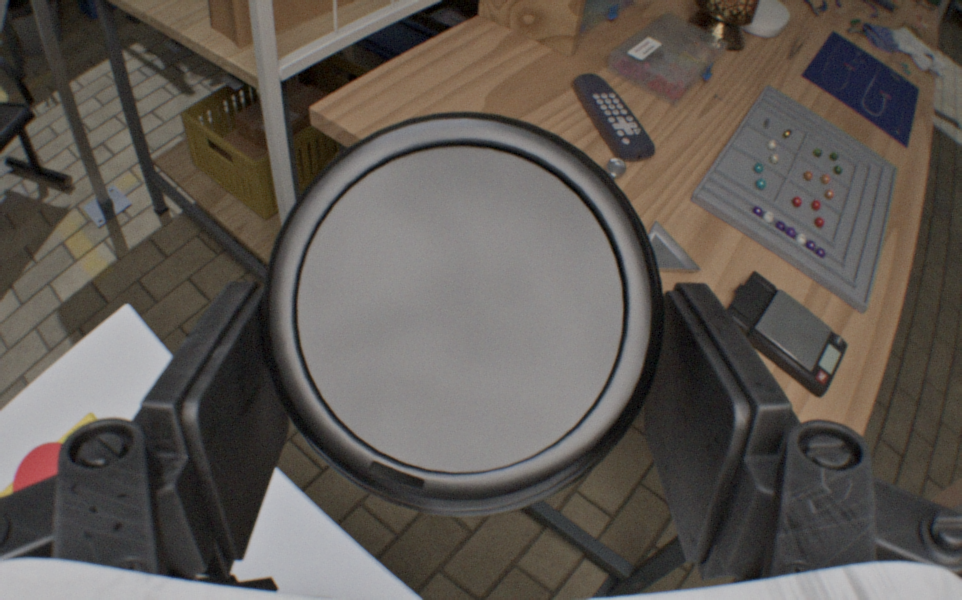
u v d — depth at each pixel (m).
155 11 0.896
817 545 0.053
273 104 0.731
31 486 0.067
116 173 1.725
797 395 0.539
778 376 0.551
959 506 0.326
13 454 0.287
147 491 0.062
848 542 0.052
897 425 1.360
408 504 0.098
